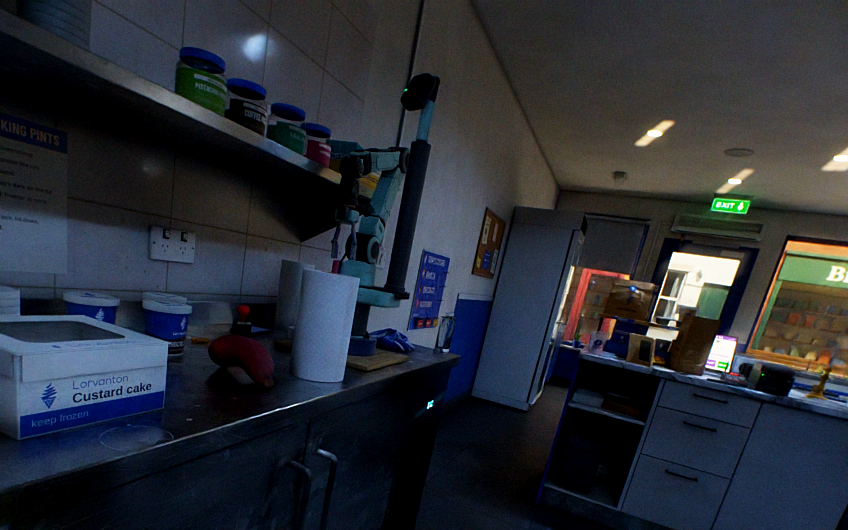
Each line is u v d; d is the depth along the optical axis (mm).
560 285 4468
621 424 3046
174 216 1294
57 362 555
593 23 2526
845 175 4051
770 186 4711
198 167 1319
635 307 2787
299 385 976
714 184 4979
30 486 468
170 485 661
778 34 2338
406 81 2172
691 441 2361
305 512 934
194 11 1186
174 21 1148
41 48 668
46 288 1057
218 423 699
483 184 3545
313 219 1770
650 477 2468
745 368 2564
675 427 2383
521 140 4136
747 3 2159
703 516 2387
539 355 4658
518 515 2582
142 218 1214
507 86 3425
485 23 2714
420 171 1237
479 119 3112
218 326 1467
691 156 4269
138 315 1243
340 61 1728
